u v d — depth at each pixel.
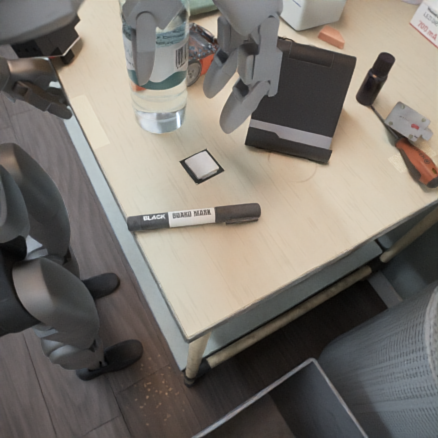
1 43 0.102
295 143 0.417
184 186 0.399
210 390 1.076
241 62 0.273
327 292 1.072
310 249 0.375
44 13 0.094
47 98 0.616
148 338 1.136
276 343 1.163
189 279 0.347
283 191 0.408
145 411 1.032
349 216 0.400
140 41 0.257
